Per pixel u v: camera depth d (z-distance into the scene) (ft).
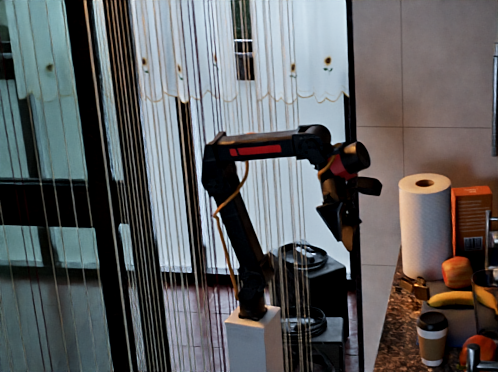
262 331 8.838
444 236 9.030
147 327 11.572
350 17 9.697
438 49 9.359
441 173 9.779
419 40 9.363
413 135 9.698
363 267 10.293
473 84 9.412
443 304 8.720
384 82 9.567
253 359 8.988
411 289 8.906
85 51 10.385
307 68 14.072
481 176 9.713
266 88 14.227
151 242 10.569
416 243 9.045
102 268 11.286
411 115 9.631
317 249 14.272
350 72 9.889
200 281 15.826
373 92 9.622
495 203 9.783
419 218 8.946
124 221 11.159
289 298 14.265
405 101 9.594
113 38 10.405
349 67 9.873
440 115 9.577
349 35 9.761
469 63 9.350
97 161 10.806
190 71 14.194
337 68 13.919
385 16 9.344
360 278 10.659
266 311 9.047
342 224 8.260
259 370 9.006
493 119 6.057
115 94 10.640
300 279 13.877
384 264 10.236
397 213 10.013
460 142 9.634
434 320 7.905
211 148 8.409
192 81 14.258
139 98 10.618
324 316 12.571
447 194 8.933
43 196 11.088
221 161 8.488
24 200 11.152
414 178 9.144
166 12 14.173
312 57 13.928
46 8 9.811
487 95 9.424
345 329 14.145
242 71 14.494
